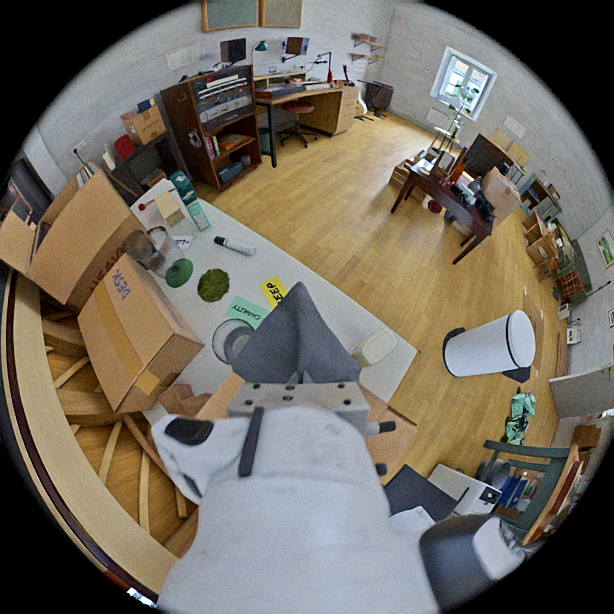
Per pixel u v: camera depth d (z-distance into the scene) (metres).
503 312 1.341
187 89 0.581
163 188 0.616
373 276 1.355
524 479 0.607
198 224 0.510
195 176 1.542
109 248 0.381
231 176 1.547
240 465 0.056
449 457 0.969
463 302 1.339
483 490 0.485
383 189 1.676
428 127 2.540
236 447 0.072
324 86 1.193
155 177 1.131
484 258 1.517
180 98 0.667
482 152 1.255
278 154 1.799
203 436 0.082
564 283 1.348
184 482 0.078
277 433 0.079
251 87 0.873
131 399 0.286
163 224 0.551
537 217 1.421
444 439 1.016
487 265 1.492
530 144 1.070
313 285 0.498
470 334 0.991
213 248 0.522
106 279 0.339
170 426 0.087
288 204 1.533
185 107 0.743
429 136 2.462
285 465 0.060
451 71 1.104
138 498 0.196
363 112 2.077
